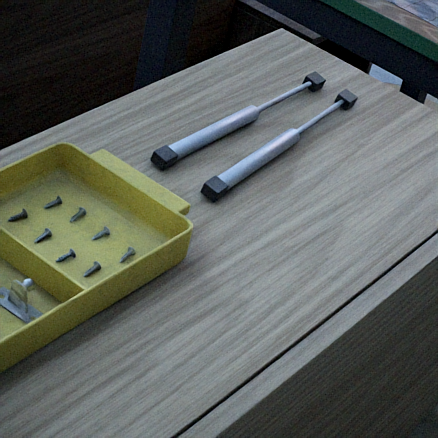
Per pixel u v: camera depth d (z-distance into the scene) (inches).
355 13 56.38
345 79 49.31
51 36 78.43
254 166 41.54
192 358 33.47
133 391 31.90
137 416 31.16
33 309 33.34
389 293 38.01
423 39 54.54
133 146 41.75
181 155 41.36
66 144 38.57
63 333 32.91
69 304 32.29
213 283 36.43
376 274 38.56
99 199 38.38
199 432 31.27
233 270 37.17
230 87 46.67
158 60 66.25
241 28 97.26
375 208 41.76
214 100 45.57
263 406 33.21
